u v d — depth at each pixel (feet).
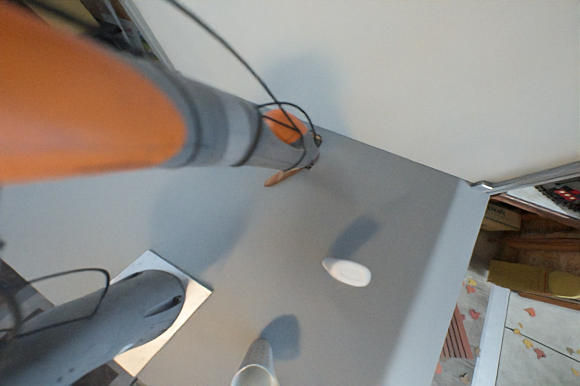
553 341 3.438
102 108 0.278
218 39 0.566
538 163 1.609
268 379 1.138
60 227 1.792
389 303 1.535
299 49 1.709
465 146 1.792
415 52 1.321
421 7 1.113
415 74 1.445
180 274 1.569
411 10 1.144
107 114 0.287
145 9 2.160
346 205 1.976
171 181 2.078
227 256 1.692
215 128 0.550
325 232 1.824
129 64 0.329
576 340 3.453
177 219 1.858
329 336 1.417
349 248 1.751
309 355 1.359
